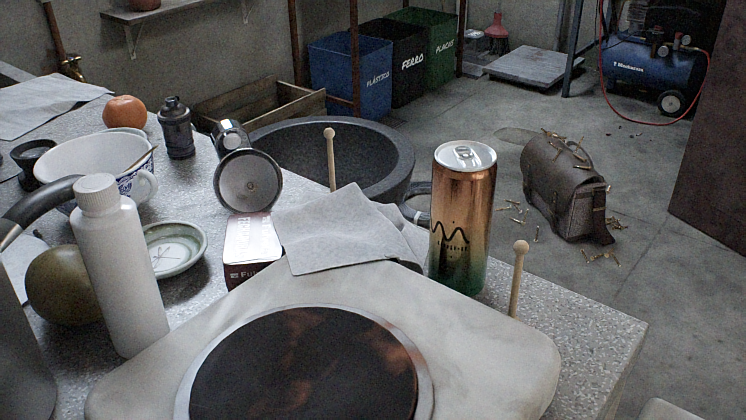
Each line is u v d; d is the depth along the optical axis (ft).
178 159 2.728
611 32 11.292
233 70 8.844
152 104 7.965
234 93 8.868
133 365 1.463
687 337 5.748
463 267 1.837
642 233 7.178
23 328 1.458
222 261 1.919
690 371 5.396
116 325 1.650
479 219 1.753
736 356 5.531
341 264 1.773
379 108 9.816
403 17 11.265
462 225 1.753
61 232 2.270
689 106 10.239
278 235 2.003
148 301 1.655
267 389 1.359
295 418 1.286
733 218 6.744
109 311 1.624
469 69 11.762
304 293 1.678
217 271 2.065
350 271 1.756
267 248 1.954
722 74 6.383
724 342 5.682
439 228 1.797
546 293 1.948
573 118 9.875
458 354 1.482
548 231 7.241
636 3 9.727
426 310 1.614
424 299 1.651
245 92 9.026
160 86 7.969
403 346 1.461
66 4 6.656
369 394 1.338
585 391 1.616
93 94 3.389
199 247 2.099
